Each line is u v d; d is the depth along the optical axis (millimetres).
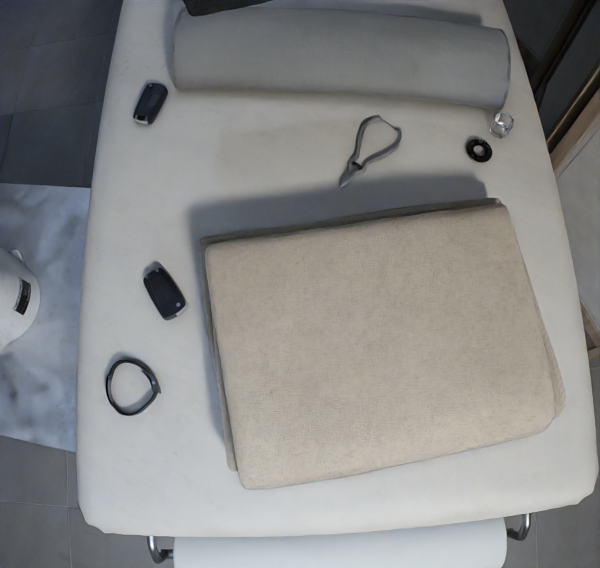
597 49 912
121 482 642
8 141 1566
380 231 641
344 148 774
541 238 741
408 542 759
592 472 654
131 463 648
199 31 734
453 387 585
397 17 761
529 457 656
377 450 572
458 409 578
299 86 773
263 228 736
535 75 1475
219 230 734
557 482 648
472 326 608
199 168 760
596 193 1000
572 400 679
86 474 646
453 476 650
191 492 640
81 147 1558
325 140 777
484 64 736
